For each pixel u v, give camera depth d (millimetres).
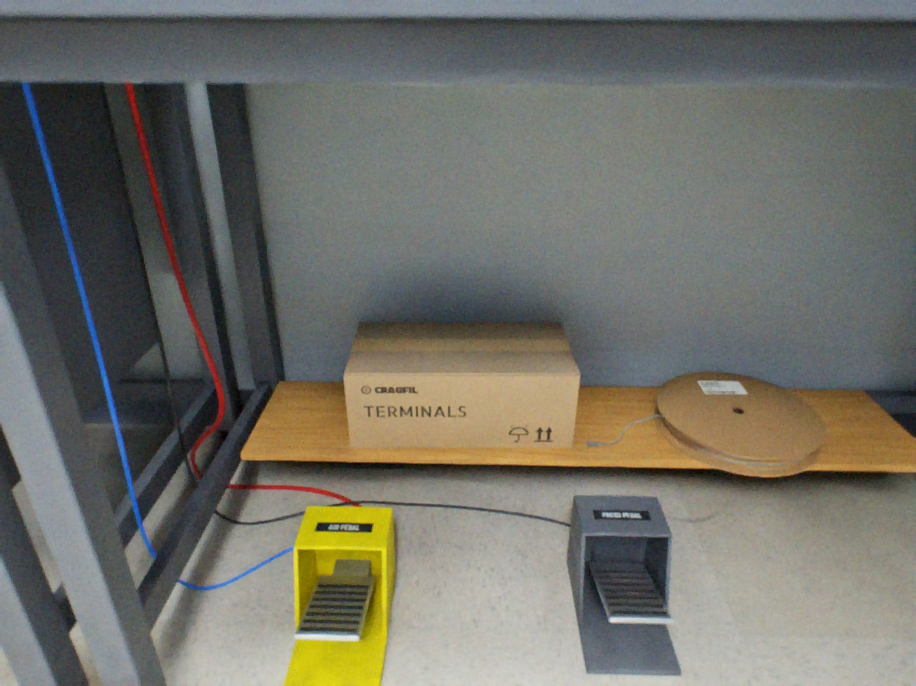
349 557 1060
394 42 470
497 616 1018
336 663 927
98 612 741
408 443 1149
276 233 1282
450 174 1220
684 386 1282
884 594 1060
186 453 1203
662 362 1396
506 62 475
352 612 912
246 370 1432
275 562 1118
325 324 1374
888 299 1316
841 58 468
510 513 1227
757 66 472
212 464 1103
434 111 1168
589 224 1258
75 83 906
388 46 472
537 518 1216
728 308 1334
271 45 473
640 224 1256
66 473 648
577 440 1180
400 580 1083
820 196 1222
